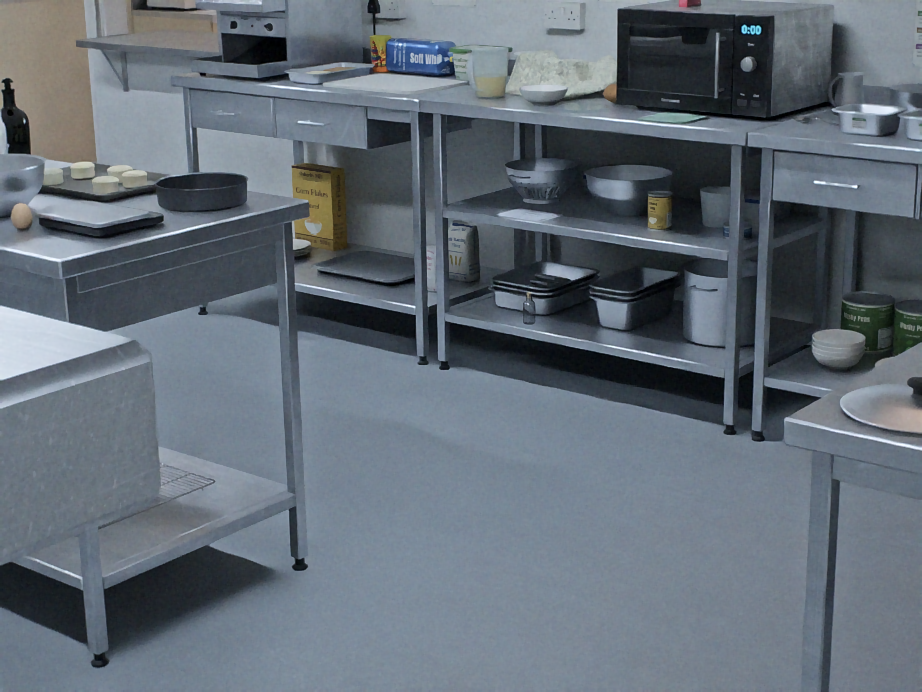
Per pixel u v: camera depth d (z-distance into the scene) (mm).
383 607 3712
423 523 4179
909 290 4979
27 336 257
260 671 3428
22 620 3678
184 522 3694
